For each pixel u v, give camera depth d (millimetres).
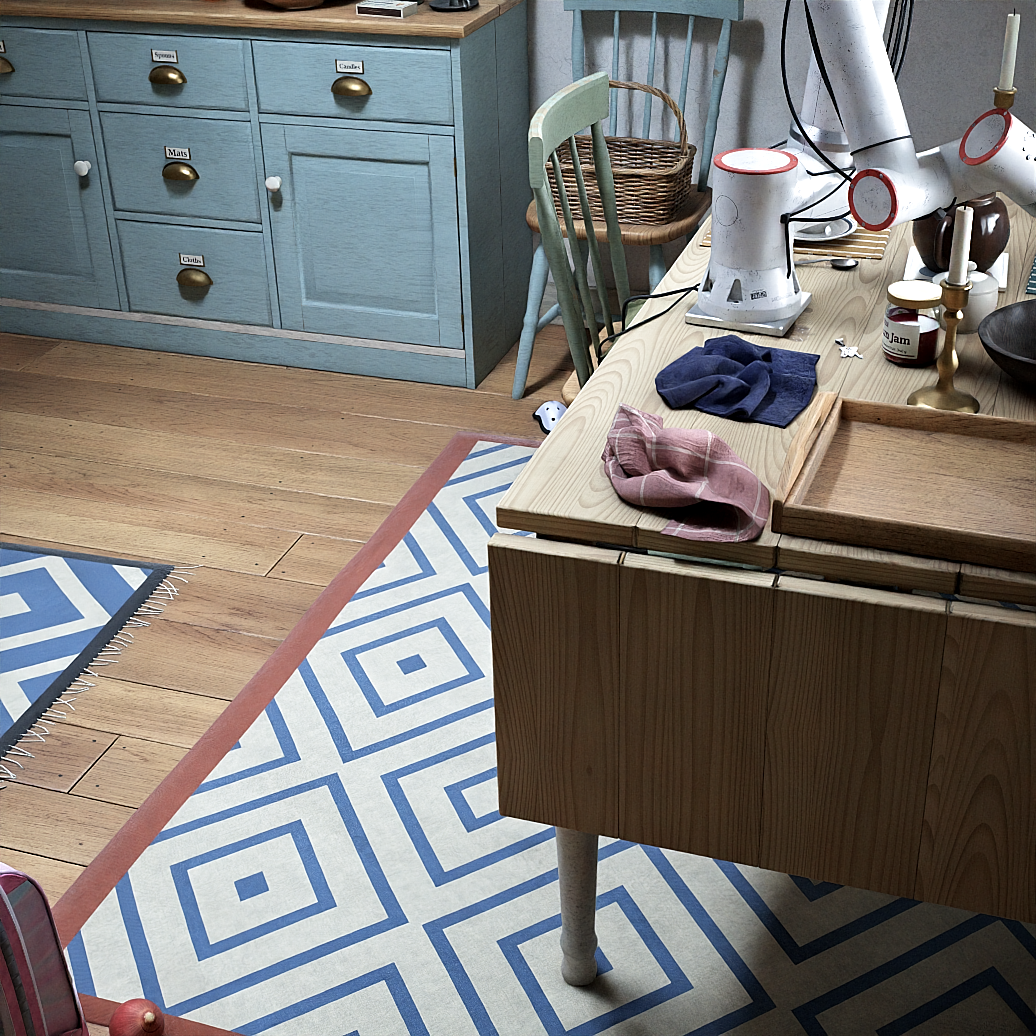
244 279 4027
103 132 3963
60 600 3139
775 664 1789
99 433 3801
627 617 1825
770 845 1913
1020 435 1929
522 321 4235
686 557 2914
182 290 4105
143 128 3917
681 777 1909
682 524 1799
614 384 2135
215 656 2962
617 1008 2178
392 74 3635
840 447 1938
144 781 2646
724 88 3872
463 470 3571
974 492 1830
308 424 3812
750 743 1852
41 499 3520
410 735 2725
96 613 3093
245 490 3530
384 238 3843
